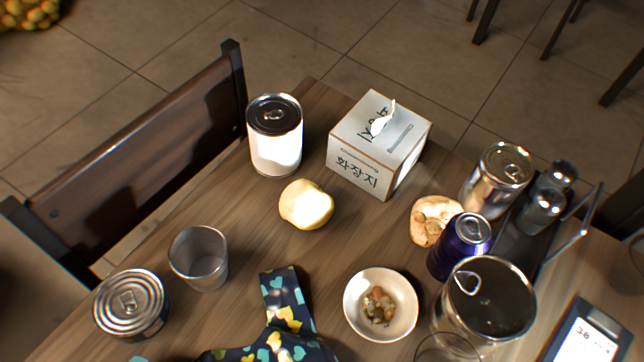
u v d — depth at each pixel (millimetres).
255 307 598
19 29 1823
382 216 686
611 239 695
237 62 677
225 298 602
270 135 612
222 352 556
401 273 639
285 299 590
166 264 620
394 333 580
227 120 744
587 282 654
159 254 627
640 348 608
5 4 1723
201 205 672
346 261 643
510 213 681
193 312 589
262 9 2023
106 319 539
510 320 511
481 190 638
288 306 589
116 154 575
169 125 629
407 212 693
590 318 612
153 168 654
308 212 607
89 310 580
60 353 550
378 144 650
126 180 619
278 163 670
